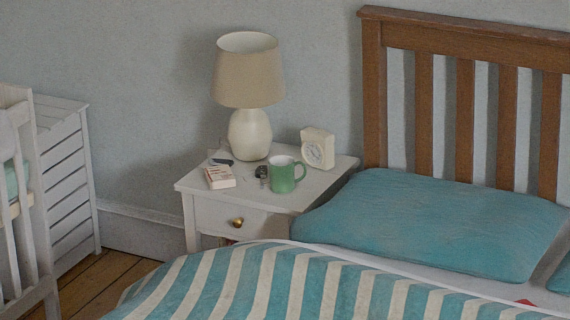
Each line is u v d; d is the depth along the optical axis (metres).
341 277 3.273
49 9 4.750
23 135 4.207
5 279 4.518
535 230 3.738
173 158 4.747
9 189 4.148
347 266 3.274
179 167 4.750
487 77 4.027
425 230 3.733
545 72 3.853
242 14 4.363
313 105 4.371
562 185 4.049
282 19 4.297
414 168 4.280
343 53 4.238
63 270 4.840
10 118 4.073
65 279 4.860
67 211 4.801
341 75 4.274
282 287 3.341
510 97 3.939
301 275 3.322
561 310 3.514
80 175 4.835
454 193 3.922
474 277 3.685
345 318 3.264
